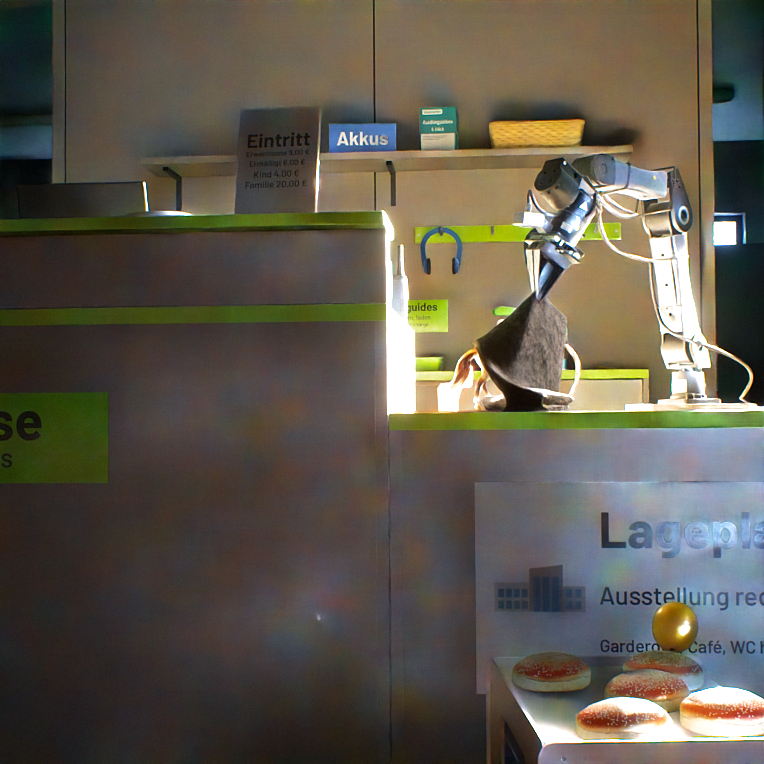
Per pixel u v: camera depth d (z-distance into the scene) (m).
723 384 9.895
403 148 4.582
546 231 2.244
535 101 4.541
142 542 2.161
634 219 4.499
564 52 4.536
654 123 4.500
